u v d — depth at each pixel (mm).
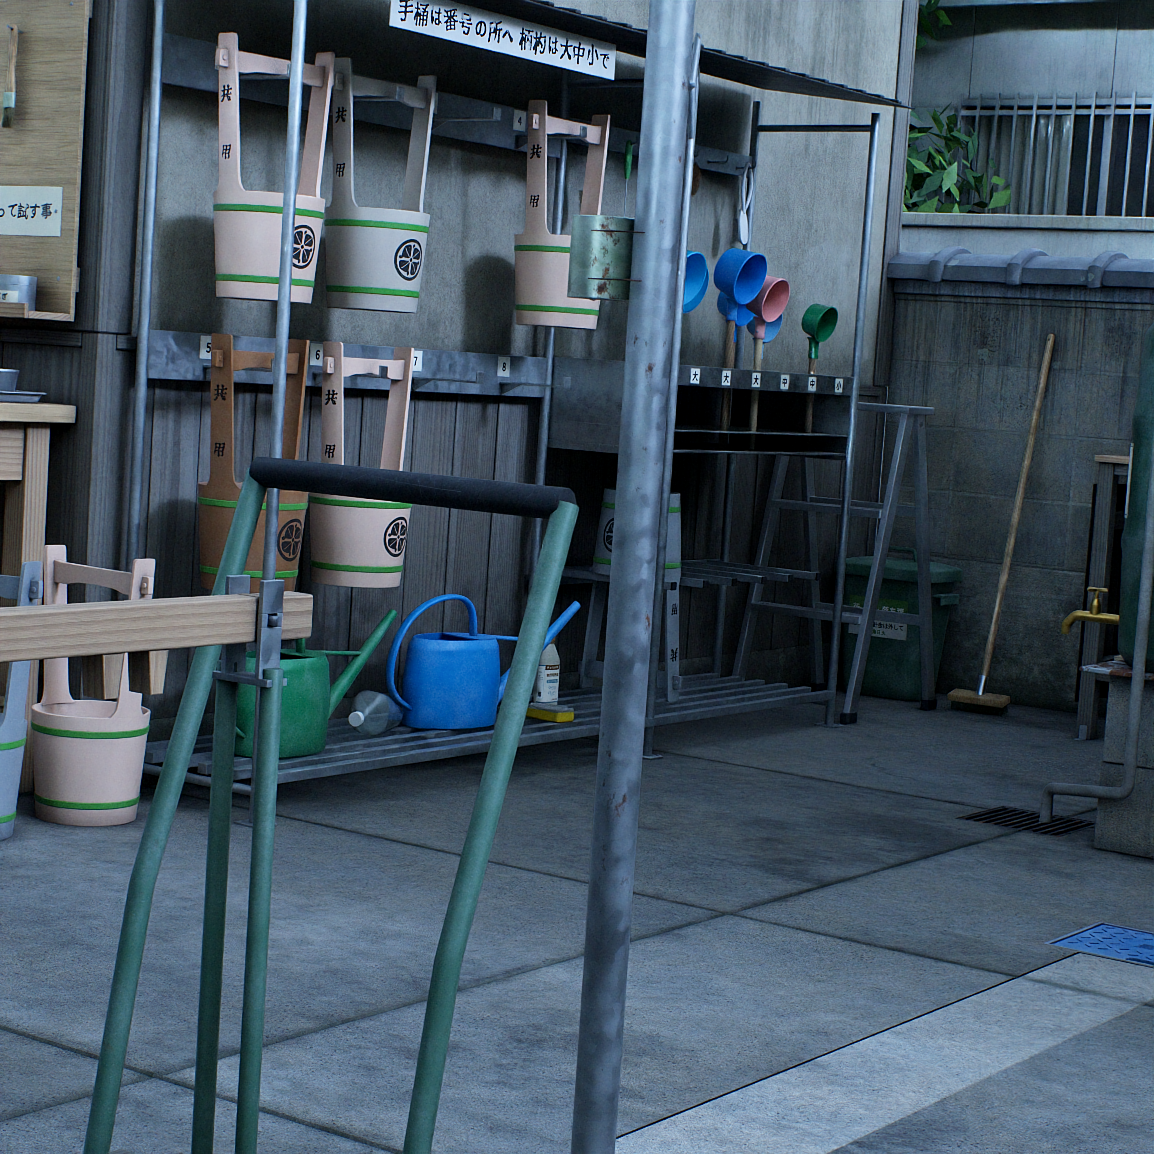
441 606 5839
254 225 4799
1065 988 3851
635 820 2534
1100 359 7183
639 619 2505
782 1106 3123
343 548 5146
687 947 3955
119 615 1761
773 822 5127
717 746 6130
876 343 7515
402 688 5473
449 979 1866
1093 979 3924
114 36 4762
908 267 7464
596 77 6137
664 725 6433
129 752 4624
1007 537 7377
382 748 5139
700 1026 3480
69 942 3717
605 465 6348
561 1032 3400
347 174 5072
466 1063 3219
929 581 7009
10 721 4385
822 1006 3638
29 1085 2999
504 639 5643
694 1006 3588
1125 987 3884
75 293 4822
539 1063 3242
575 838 4807
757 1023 3517
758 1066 3297
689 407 6662
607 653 2519
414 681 5429
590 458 6294
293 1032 3310
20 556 4822
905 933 4164
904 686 7258
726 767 5809
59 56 4809
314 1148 2835
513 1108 3038
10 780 4417
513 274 5937
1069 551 7260
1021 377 7333
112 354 4853
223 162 4812
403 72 5513
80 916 3887
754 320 6568
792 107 6949
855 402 6547
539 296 5667
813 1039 3452
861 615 6750
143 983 3509
